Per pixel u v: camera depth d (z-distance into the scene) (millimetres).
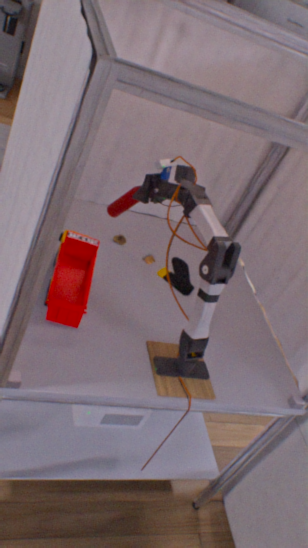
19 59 2533
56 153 961
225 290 2118
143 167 2142
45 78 1289
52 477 1889
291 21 2127
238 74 1929
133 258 2027
